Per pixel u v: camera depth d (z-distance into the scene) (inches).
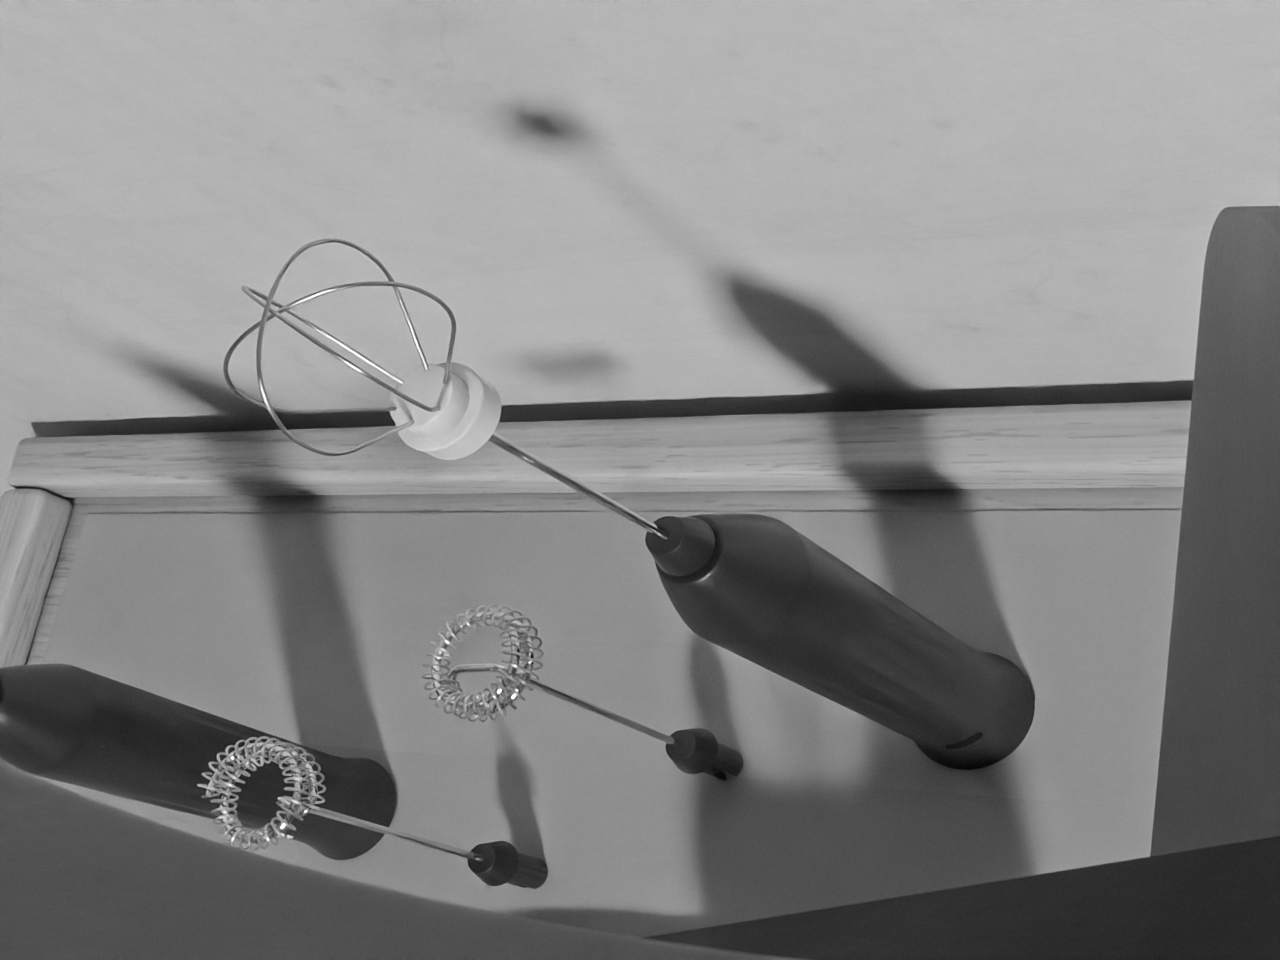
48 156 18.80
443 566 23.95
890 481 20.81
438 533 24.19
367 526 24.81
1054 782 19.13
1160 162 15.33
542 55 15.31
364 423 25.56
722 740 21.14
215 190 18.94
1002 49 14.11
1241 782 3.86
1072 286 17.82
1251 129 14.62
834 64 14.71
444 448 12.94
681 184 17.11
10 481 27.52
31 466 27.36
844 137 15.79
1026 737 19.45
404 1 14.85
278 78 16.43
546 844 21.75
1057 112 14.85
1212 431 4.02
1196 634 4.18
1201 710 4.16
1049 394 20.51
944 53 14.30
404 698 23.50
